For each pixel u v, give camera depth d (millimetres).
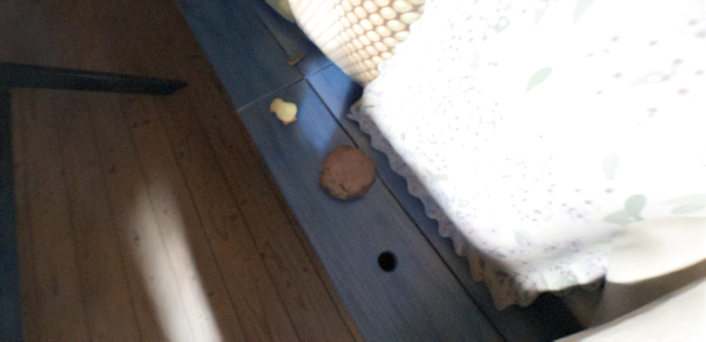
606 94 191
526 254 289
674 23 175
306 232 405
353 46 405
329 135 484
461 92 271
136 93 1015
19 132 1026
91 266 797
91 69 1177
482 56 249
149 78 1020
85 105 1083
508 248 296
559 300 359
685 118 172
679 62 171
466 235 351
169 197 896
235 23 632
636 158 189
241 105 518
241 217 862
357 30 375
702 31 170
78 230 847
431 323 349
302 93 530
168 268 793
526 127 233
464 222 329
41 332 719
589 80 197
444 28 283
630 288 226
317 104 517
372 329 347
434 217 411
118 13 1359
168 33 1280
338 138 481
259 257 805
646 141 184
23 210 880
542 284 316
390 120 381
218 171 938
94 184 920
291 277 778
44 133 1022
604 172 203
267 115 507
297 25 626
